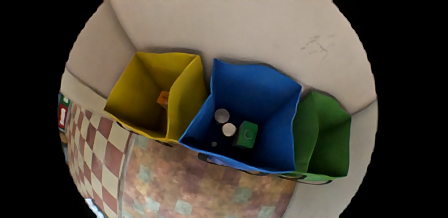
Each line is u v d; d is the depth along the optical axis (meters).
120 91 0.276
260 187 0.498
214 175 0.524
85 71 0.163
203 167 0.536
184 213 0.451
